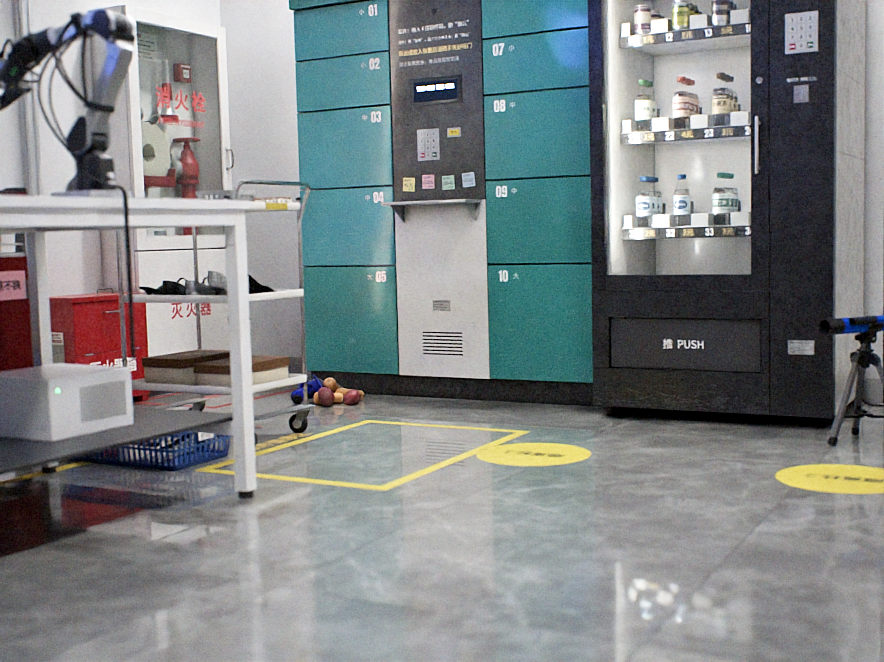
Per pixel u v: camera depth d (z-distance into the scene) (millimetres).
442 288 4894
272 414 3977
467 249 4817
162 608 2212
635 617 2091
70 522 2917
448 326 4896
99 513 3006
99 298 4857
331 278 5169
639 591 2241
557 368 4658
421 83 4851
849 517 2766
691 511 2865
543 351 4682
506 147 4682
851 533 2622
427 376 5000
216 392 3860
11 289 3632
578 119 4517
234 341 3105
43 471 3557
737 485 3141
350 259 5109
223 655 1953
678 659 1881
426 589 2288
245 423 3119
